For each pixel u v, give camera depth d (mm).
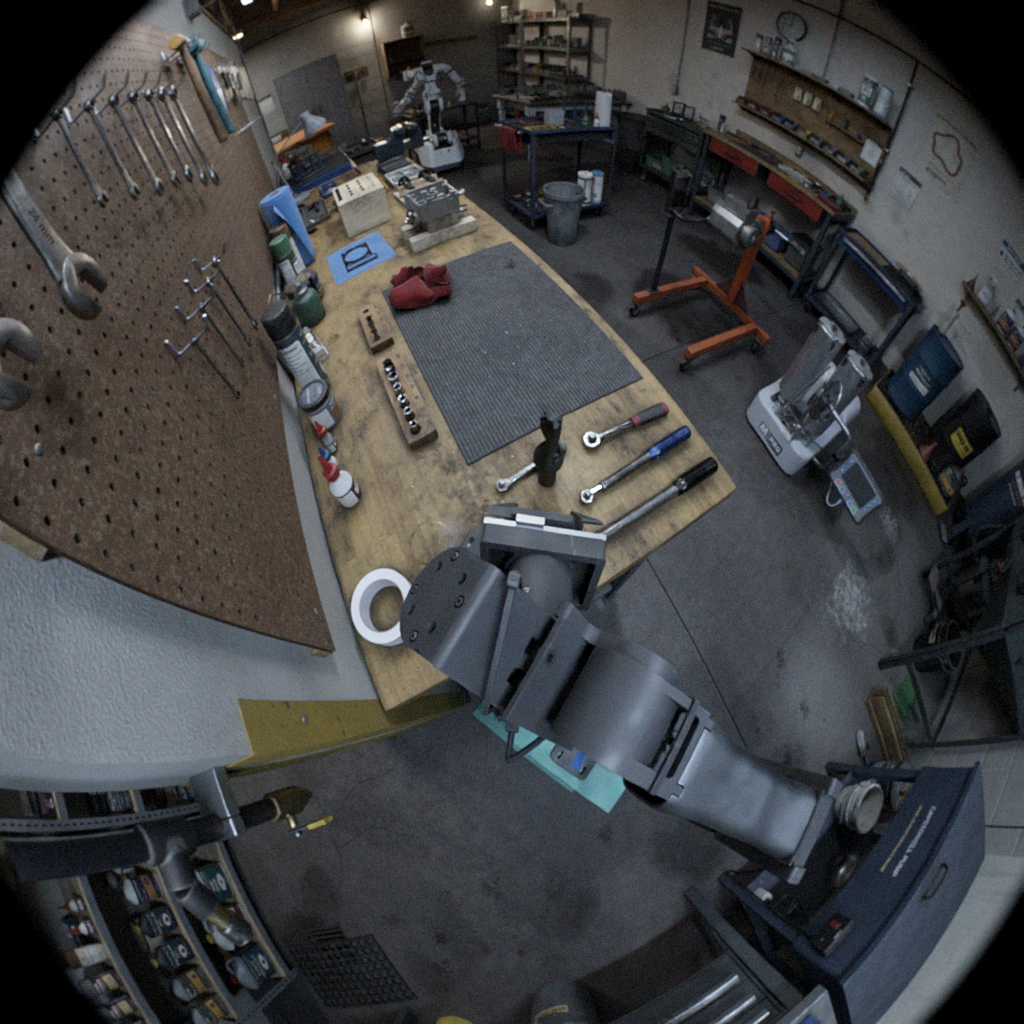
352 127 3127
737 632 1396
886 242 1303
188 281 290
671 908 1002
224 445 338
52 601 83
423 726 1328
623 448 669
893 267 1352
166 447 223
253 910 912
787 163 1614
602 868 1103
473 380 732
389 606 585
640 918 1000
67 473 101
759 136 1720
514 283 845
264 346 582
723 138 1742
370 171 1325
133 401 180
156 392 217
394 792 1234
